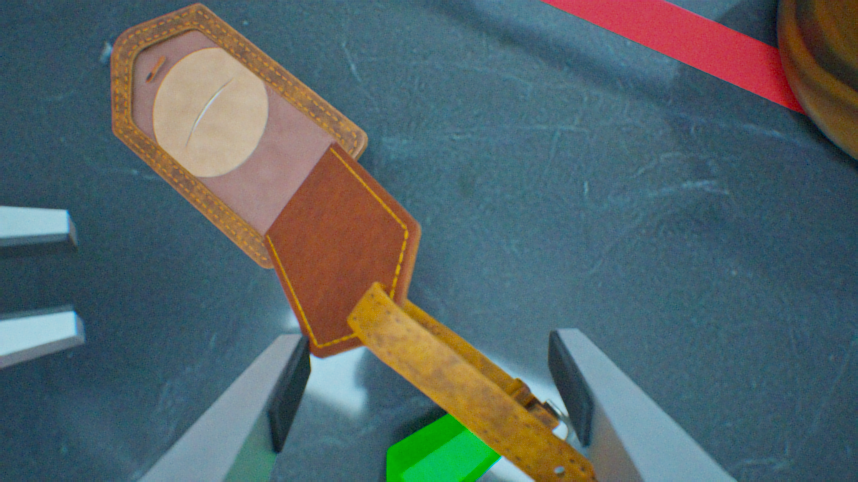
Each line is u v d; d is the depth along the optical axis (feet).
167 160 0.655
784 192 0.990
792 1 0.947
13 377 0.886
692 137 1.001
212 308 0.916
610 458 0.322
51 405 0.881
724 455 0.908
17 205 0.933
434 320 0.448
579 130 0.995
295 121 0.624
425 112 0.989
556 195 0.973
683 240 0.968
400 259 0.414
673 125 1.004
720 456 0.908
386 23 1.016
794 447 0.915
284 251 0.559
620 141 0.994
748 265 0.965
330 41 1.005
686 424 0.914
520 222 0.962
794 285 0.962
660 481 0.269
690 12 1.044
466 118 0.990
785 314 0.952
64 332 0.394
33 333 0.386
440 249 0.948
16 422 0.874
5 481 0.859
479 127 0.988
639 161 0.989
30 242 0.407
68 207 0.935
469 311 0.932
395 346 0.382
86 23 0.993
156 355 0.900
